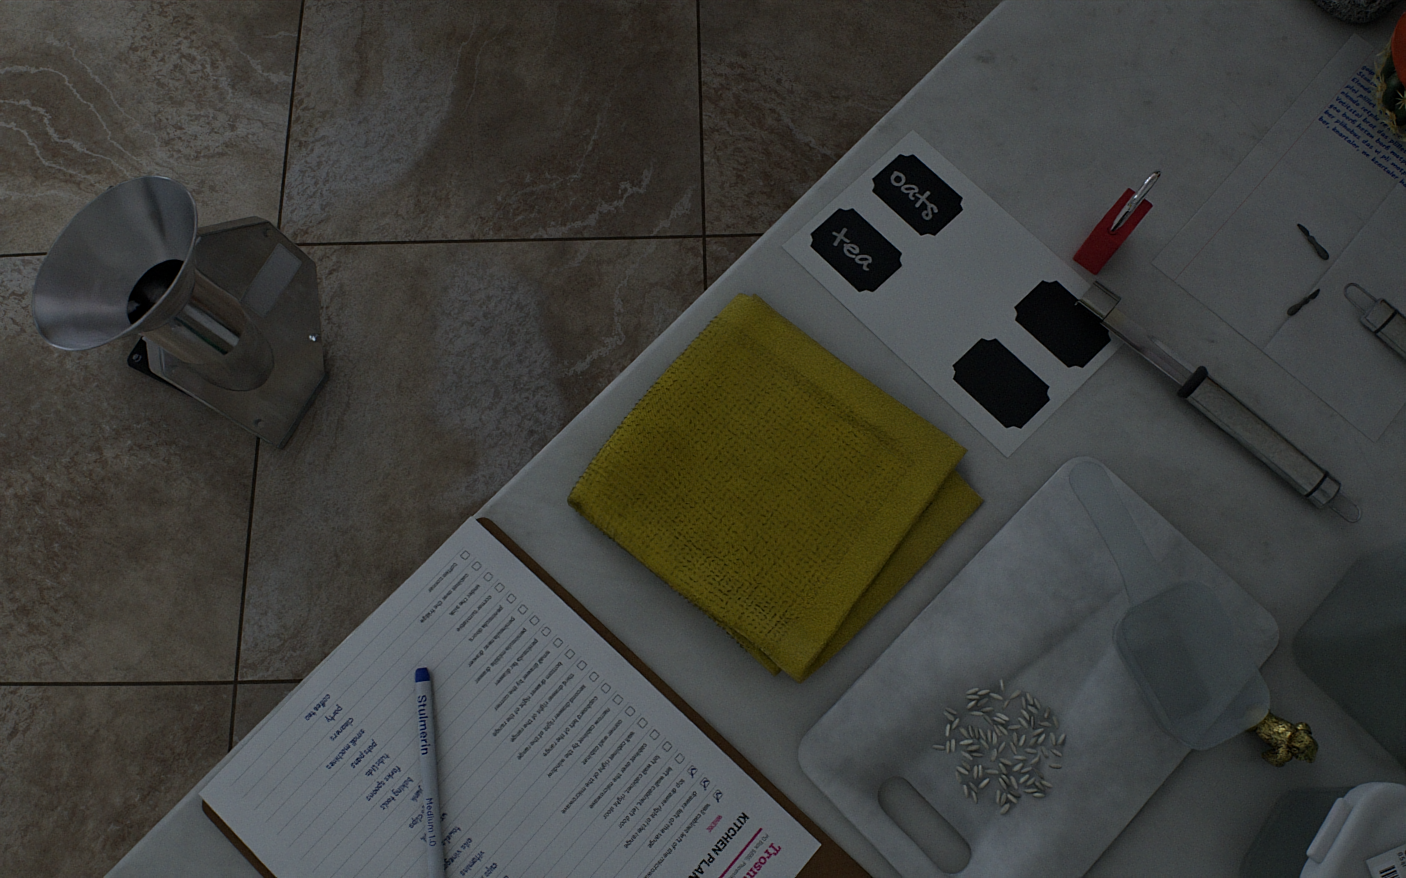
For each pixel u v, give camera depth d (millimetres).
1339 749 603
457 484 1406
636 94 1573
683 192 1528
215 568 1374
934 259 688
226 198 1524
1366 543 637
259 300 1310
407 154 1544
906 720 600
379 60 1588
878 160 708
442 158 1542
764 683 613
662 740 600
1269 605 626
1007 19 740
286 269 1330
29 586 1366
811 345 657
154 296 1146
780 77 1582
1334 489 630
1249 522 640
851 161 709
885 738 597
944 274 685
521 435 1425
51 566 1374
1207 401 646
